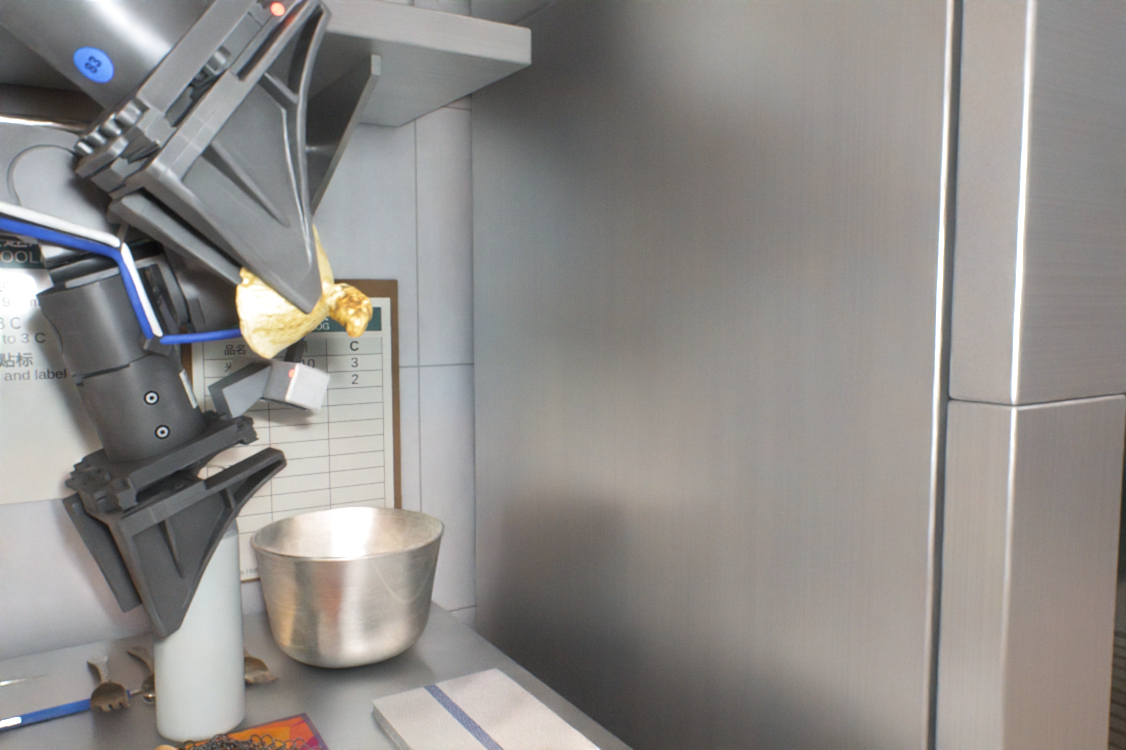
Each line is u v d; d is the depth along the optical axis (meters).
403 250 0.975
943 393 0.490
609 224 0.752
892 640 0.520
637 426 0.730
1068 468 0.482
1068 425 0.479
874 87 0.513
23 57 0.682
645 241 0.709
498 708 0.663
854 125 0.527
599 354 0.774
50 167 0.440
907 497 0.506
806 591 0.577
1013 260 0.448
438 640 0.822
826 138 0.545
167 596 0.496
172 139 0.299
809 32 0.553
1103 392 0.497
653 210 0.699
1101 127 0.475
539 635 0.891
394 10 0.641
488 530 0.982
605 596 0.783
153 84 0.296
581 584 0.817
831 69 0.540
